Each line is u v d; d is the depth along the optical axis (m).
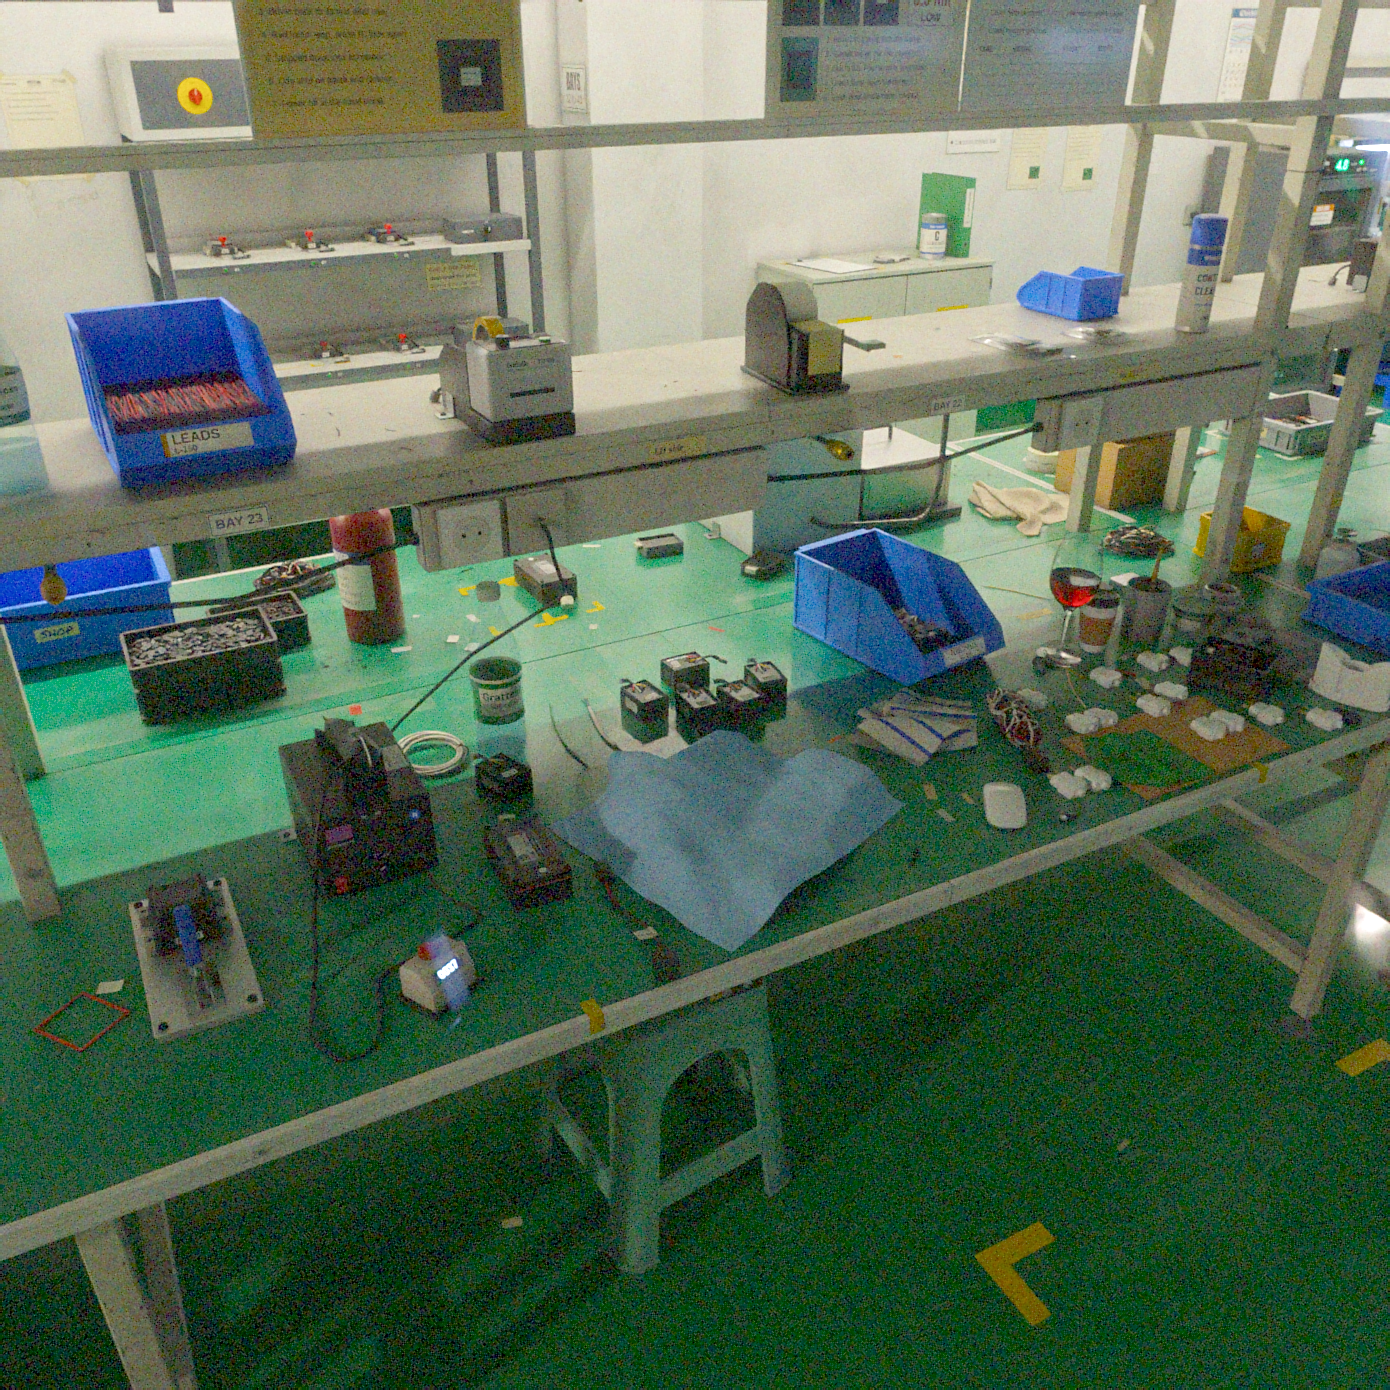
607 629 2.242
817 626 2.193
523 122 1.368
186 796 1.760
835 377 1.768
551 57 4.344
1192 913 2.762
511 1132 2.220
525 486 1.589
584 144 1.399
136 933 1.473
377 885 1.575
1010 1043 2.411
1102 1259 1.986
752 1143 2.022
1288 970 2.594
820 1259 1.988
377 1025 1.347
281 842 1.658
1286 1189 2.103
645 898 1.550
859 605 2.078
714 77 4.656
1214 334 2.100
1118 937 2.691
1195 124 2.165
